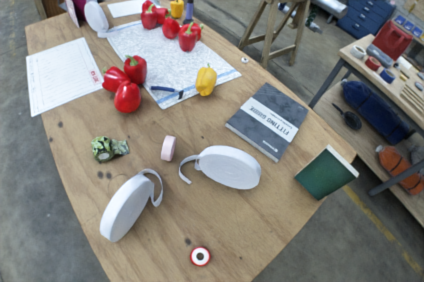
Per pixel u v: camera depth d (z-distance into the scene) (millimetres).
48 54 805
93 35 926
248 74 893
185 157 620
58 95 679
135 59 706
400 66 1369
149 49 896
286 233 524
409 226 1379
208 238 494
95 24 915
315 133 754
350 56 1221
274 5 1576
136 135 637
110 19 1035
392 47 1323
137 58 706
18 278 838
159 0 1247
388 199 1521
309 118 796
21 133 1380
